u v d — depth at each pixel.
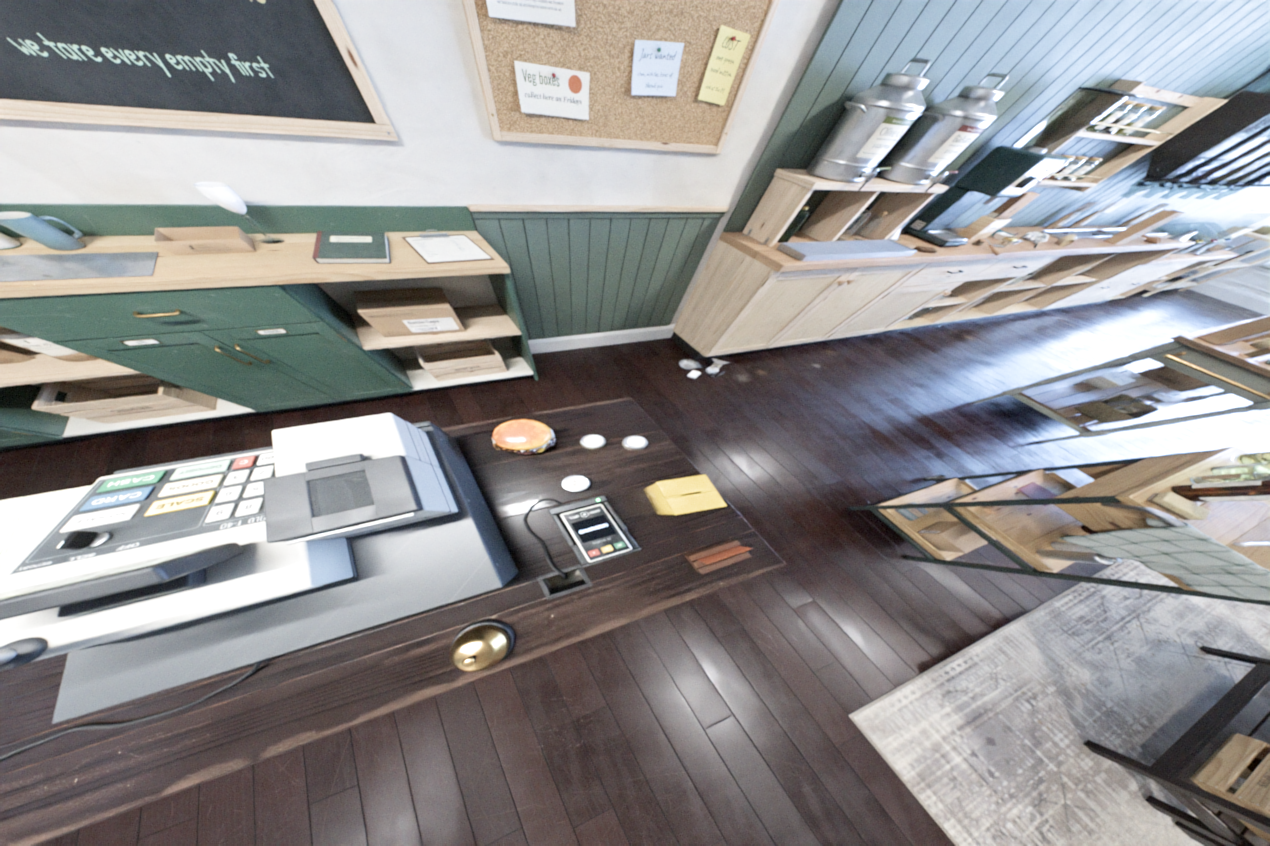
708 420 1.790
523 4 0.663
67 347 0.883
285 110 0.725
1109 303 3.504
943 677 1.127
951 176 1.431
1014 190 1.354
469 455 0.557
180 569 0.234
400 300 1.167
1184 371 1.427
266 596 0.274
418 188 0.953
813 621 1.200
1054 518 1.114
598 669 1.044
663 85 0.855
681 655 1.091
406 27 0.661
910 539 1.327
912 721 1.041
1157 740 1.076
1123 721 1.100
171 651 0.287
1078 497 0.827
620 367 1.996
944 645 1.195
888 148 1.042
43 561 0.275
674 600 0.446
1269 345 1.327
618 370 1.976
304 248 0.931
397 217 1.008
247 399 1.317
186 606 0.264
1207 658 1.259
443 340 1.288
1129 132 1.385
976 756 1.002
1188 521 0.712
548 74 0.779
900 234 1.655
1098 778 0.999
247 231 0.938
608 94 0.847
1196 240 2.388
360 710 0.346
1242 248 3.711
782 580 1.283
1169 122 1.444
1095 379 2.022
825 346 2.385
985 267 1.786
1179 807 0.977
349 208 0.949
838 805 0.908
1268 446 2.175
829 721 1.022
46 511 0.434
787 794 0.911
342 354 1.201
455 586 0.342
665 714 0.992
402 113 0.785
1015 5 0.875
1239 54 1.204
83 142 0.699
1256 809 0.819
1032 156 1.235
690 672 1.065
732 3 0.743
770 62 0.876
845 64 0.907
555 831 0.826
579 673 1.033
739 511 1.456
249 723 0.332
